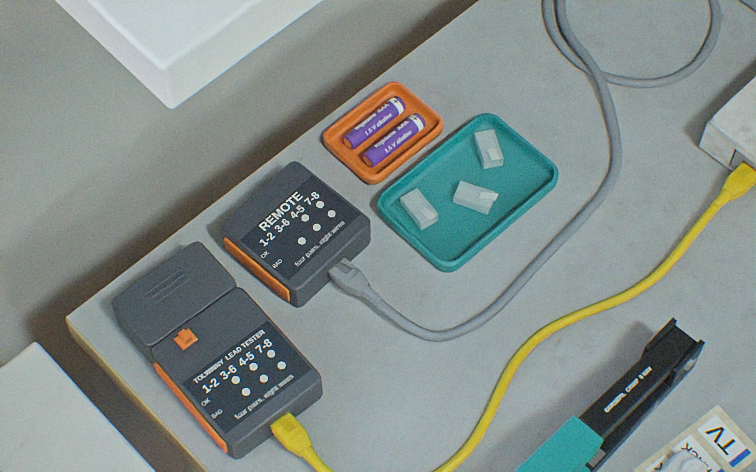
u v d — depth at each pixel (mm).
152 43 409
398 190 868
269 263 821
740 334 824
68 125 848
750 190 871
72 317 834
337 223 833
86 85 835
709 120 895
